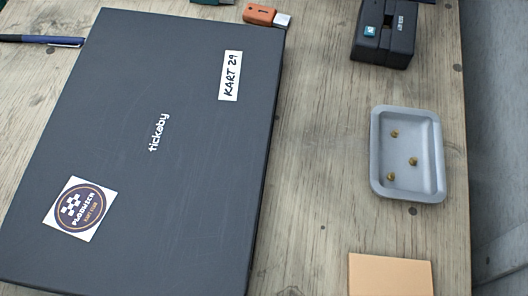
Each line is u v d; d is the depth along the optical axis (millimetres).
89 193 390
